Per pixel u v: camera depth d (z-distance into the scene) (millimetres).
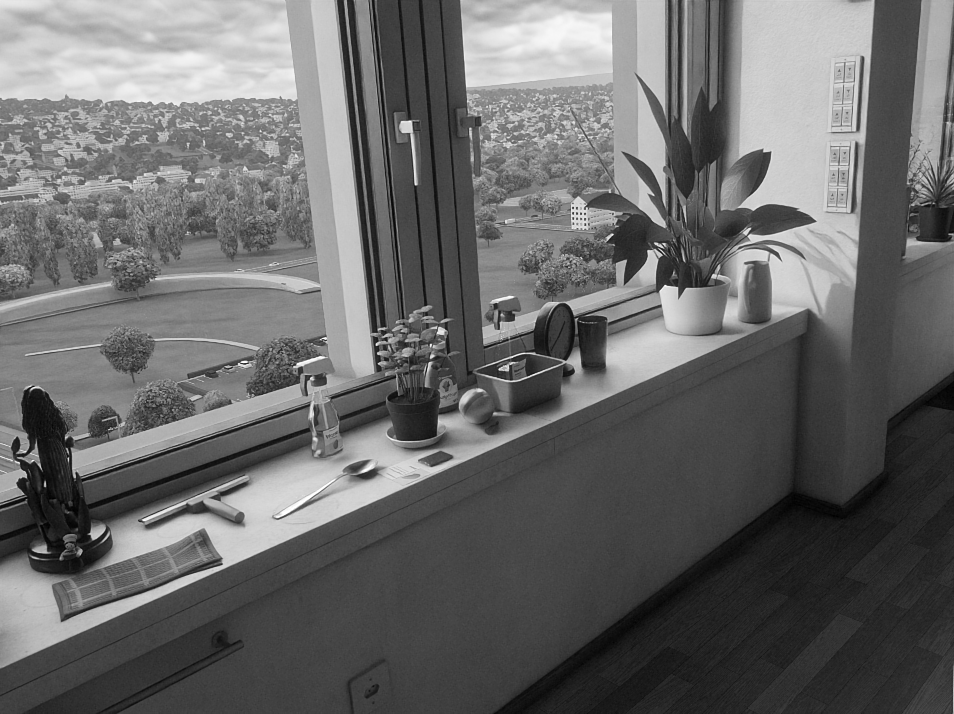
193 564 1310
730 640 2121
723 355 2288
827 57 2388
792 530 2632
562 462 1892
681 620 2216
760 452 2590
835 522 2662
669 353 2243
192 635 1302
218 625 1332
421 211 1893
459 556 1703
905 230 3220
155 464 1549
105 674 1213
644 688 1969
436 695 1723
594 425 1922
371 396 1881
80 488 1371
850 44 2327
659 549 2257
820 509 2729
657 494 2203
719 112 2408
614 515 2076
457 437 1761
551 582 1938
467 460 1644
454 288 2004
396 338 1668
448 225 1957
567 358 2154
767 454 2627
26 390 1289
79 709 1194
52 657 1135
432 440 1717
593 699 1944
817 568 2413
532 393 1887
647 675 2013
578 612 2036
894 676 1951
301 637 1453
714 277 2486
